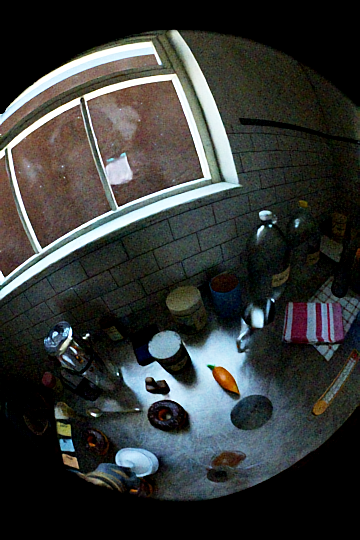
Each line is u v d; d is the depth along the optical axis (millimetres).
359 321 344
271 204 654
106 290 583
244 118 447
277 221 704
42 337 560
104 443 246
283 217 708
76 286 536
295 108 455
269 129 493
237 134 479
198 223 591
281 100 425
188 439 279
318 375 307
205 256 656
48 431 321
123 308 638
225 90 376
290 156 577
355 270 525
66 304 548
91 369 383
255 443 220
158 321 672
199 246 632
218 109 417
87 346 410
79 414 322
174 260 621
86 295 563
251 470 145
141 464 177
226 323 585
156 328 641
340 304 430
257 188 601
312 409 227
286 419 247
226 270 719
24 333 515
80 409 370
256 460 170
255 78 349
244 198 603
